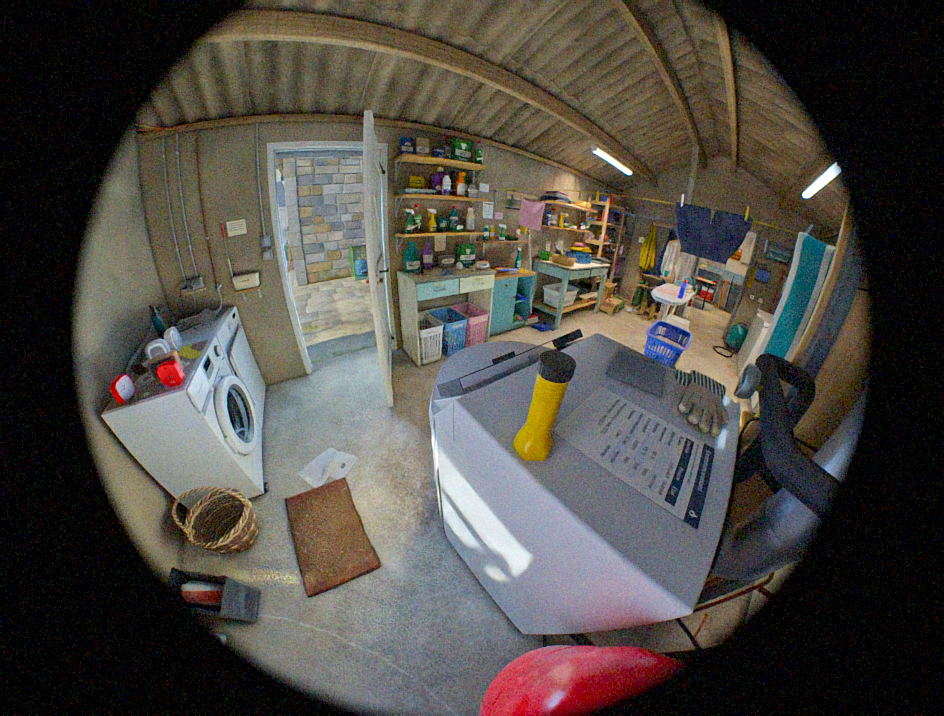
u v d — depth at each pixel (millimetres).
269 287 1653
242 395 1180
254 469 1048
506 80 1353
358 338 2845
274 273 1641
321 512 1028
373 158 1241
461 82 1441
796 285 631
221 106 846
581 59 1239
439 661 496
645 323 3757
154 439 567
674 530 226
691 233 1035
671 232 3605
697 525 220
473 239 2689
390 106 1515
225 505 806
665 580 170
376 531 1009
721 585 405
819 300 257
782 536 160
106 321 520
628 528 244
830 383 242
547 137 2323
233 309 1439
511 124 2056
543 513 323
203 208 1107
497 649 548
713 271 5189
